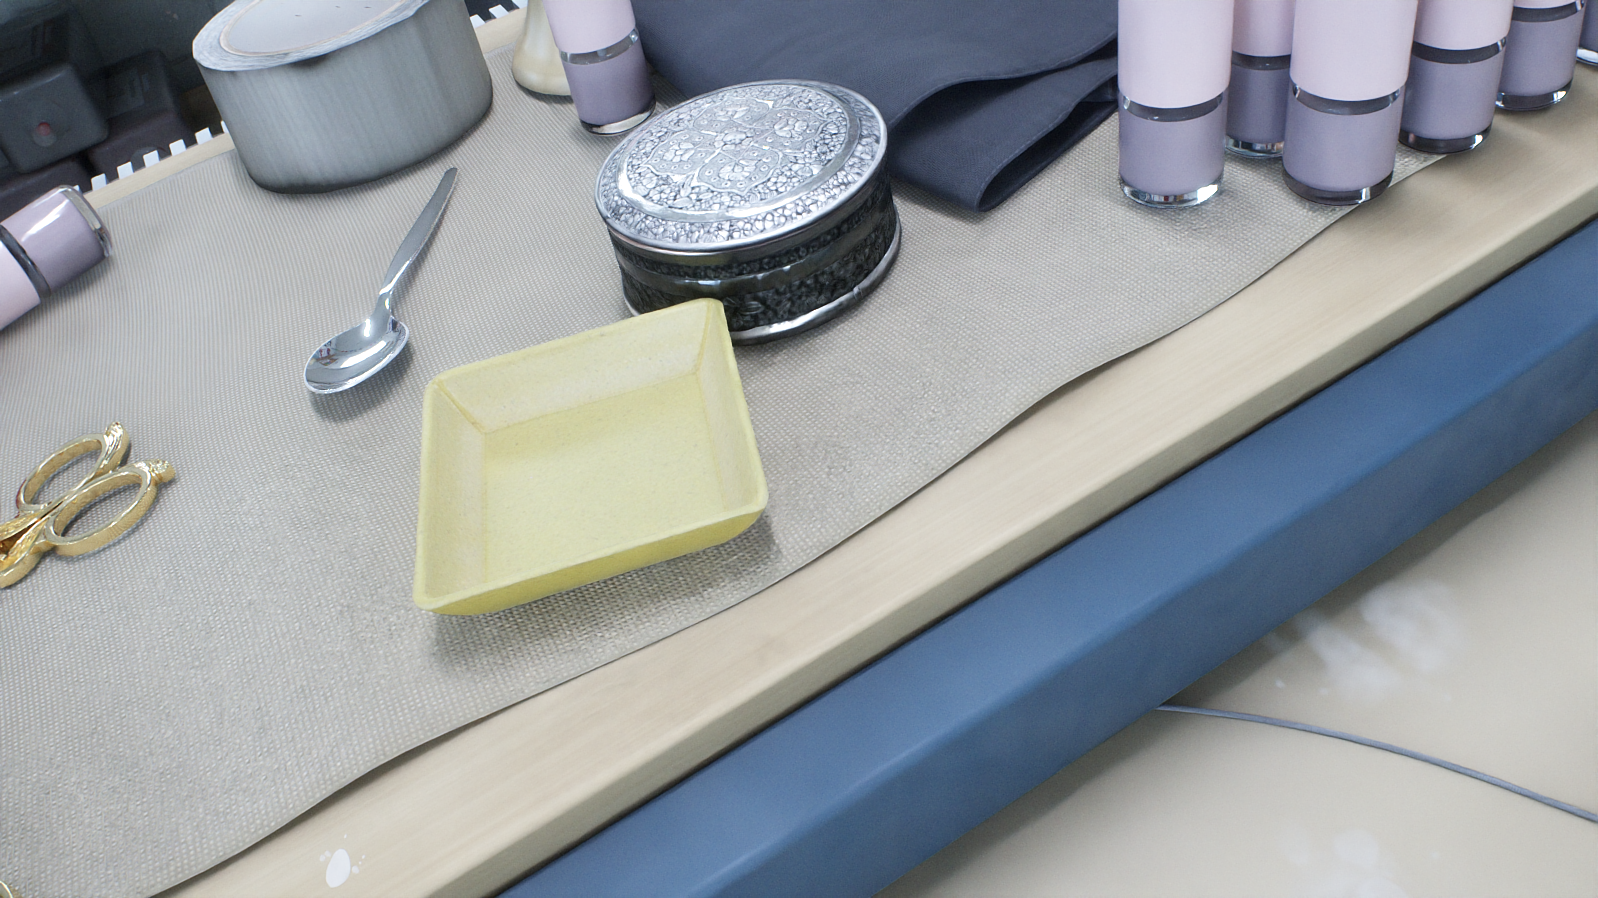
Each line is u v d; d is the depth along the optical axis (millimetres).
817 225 354
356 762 290
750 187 360
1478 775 303
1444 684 323
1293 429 326
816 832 274
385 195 487
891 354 359
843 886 289
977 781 295
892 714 288
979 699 286
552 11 454
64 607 353
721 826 276
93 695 327
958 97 421
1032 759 302
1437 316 348
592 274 421
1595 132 371
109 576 359
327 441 380
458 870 270
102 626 345
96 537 364
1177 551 305
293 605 332
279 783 291
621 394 362
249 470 375
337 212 484
